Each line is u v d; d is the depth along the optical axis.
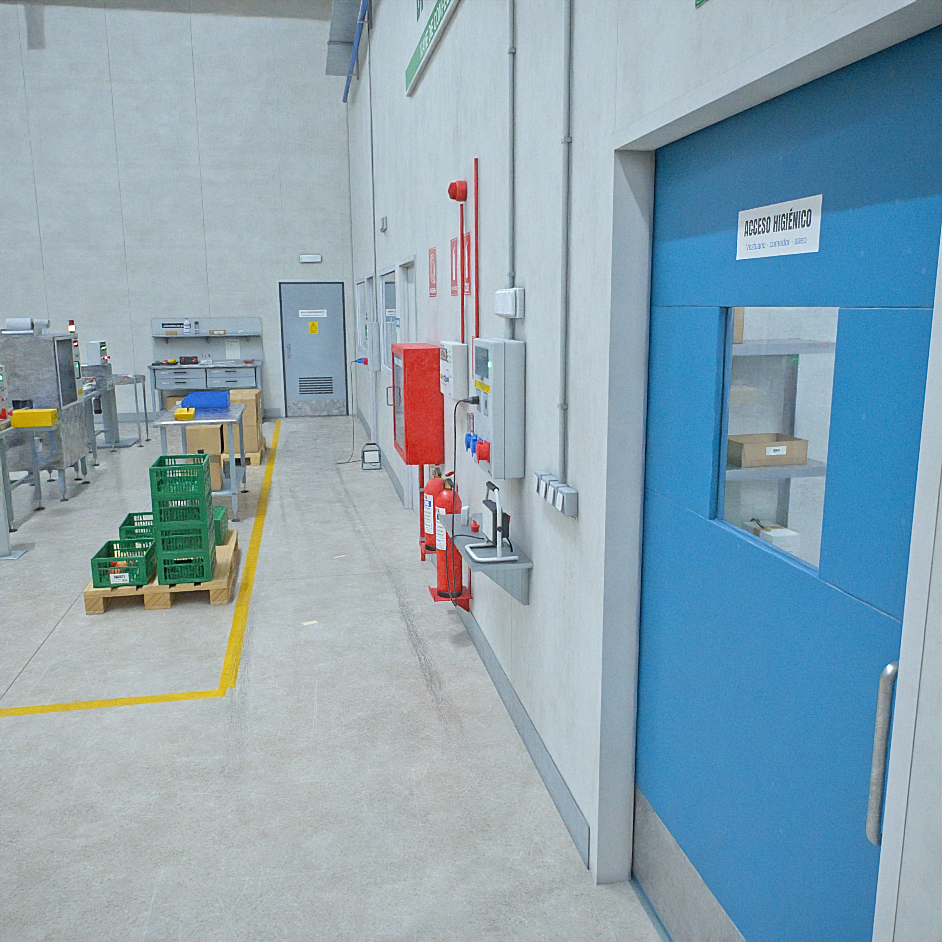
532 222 2.973
